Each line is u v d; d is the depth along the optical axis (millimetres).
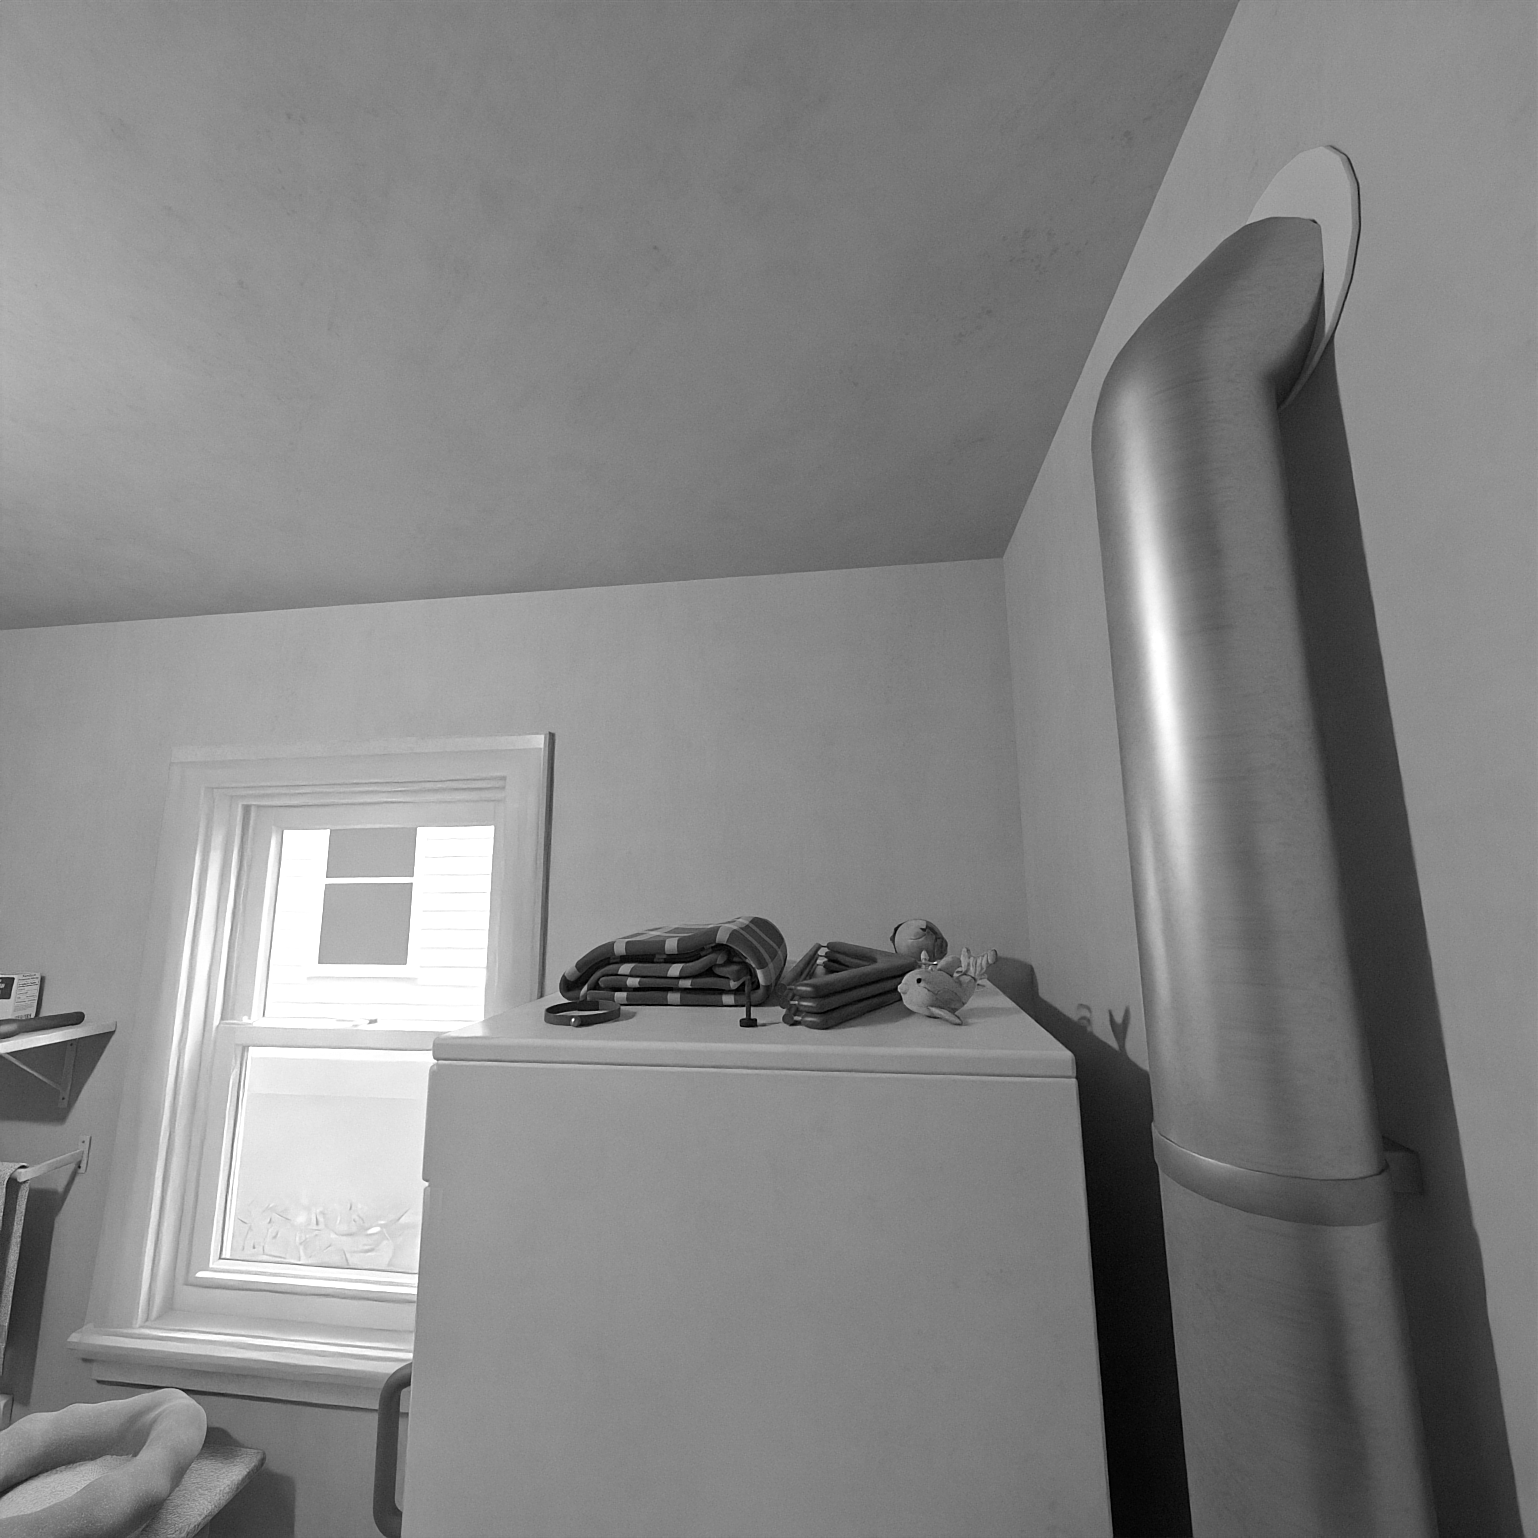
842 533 1194
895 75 511
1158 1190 670
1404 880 350
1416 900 343
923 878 1219
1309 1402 305
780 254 657
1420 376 330
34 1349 1314
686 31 483
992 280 688
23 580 1344
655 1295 558
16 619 1542
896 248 652
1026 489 1063
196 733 1484
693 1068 584
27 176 577
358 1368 1179
